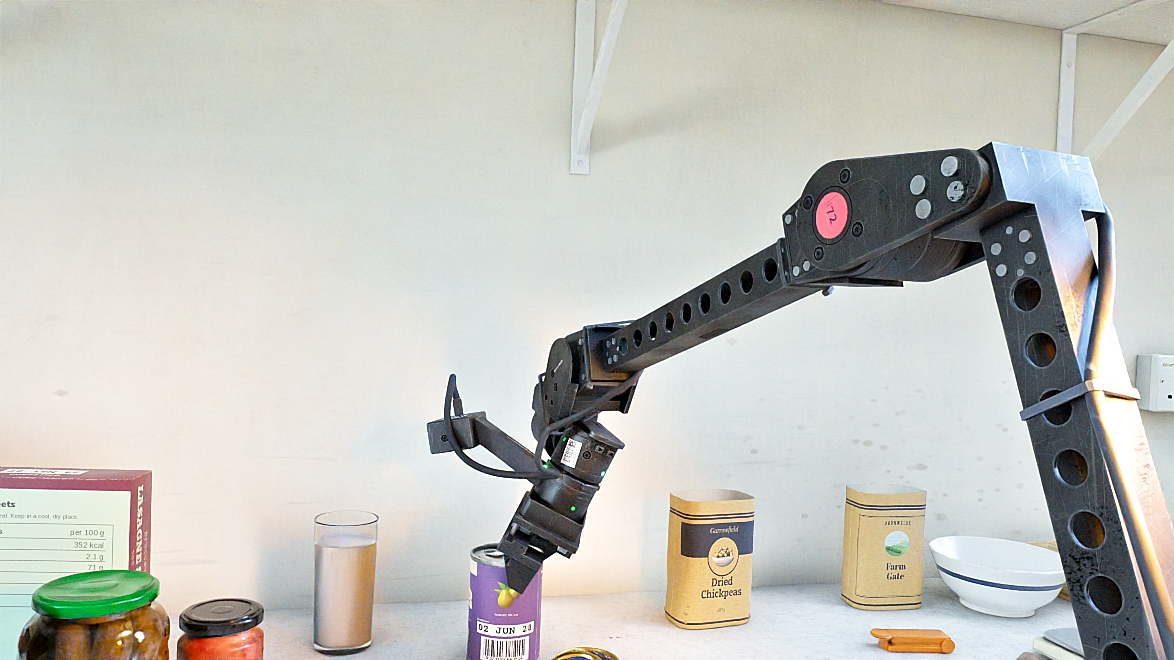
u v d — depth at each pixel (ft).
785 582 3.851
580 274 3.564
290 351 3.276
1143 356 4.292
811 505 3.874
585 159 3.542
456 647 2.984
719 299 2.071
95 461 3.113
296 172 3.263
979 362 4.085
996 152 1.306
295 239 3.269
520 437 3.518
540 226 3.515
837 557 3.916
